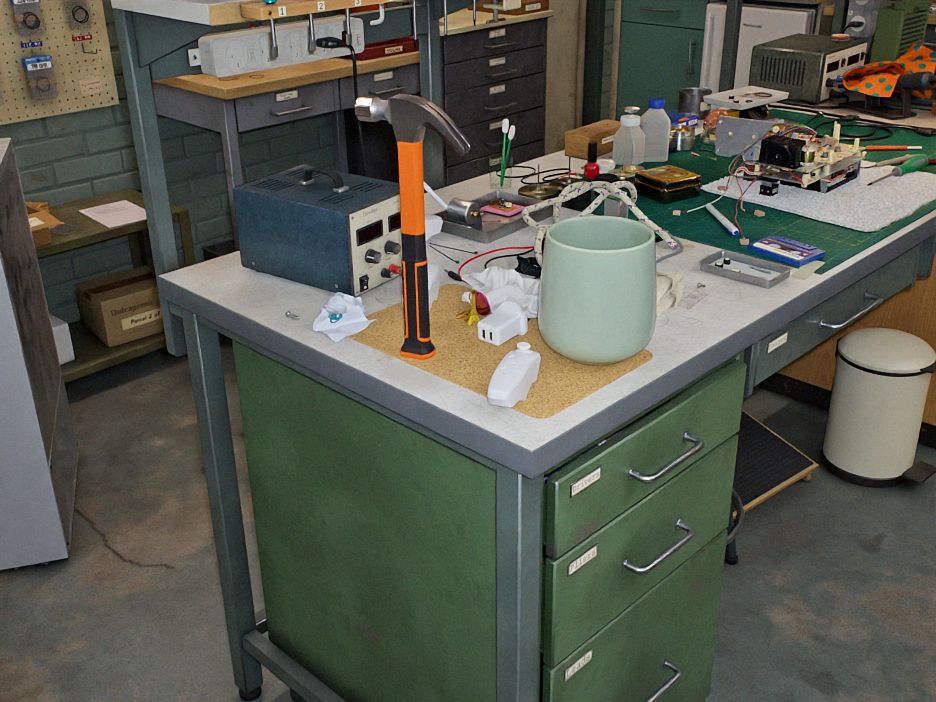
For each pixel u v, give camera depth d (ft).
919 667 6.592
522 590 4.091
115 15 4.810
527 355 4.051
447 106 11.424
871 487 8.419
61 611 7.200
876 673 6.548
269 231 5.074
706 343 4.458
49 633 7.000
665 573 4.965
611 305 4.040
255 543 7.858
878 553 7.641
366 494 4.912
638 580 4.780
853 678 6.510
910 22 8.858
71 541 7.927
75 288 10.842
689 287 5.027
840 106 8.318
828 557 7.604
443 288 5.043
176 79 9.782
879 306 8.789
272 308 4.874
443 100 11.371
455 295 4.962
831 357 9.264
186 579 7.486
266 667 6.053
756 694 6.395
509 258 5.423
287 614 5.925
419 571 4.804
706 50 14.789
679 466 4.737
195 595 7.323
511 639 4.217
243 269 5.337
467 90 11.575
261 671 6.382
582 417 3.895
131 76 4.891
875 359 8.015
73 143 10.371
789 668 6.592
